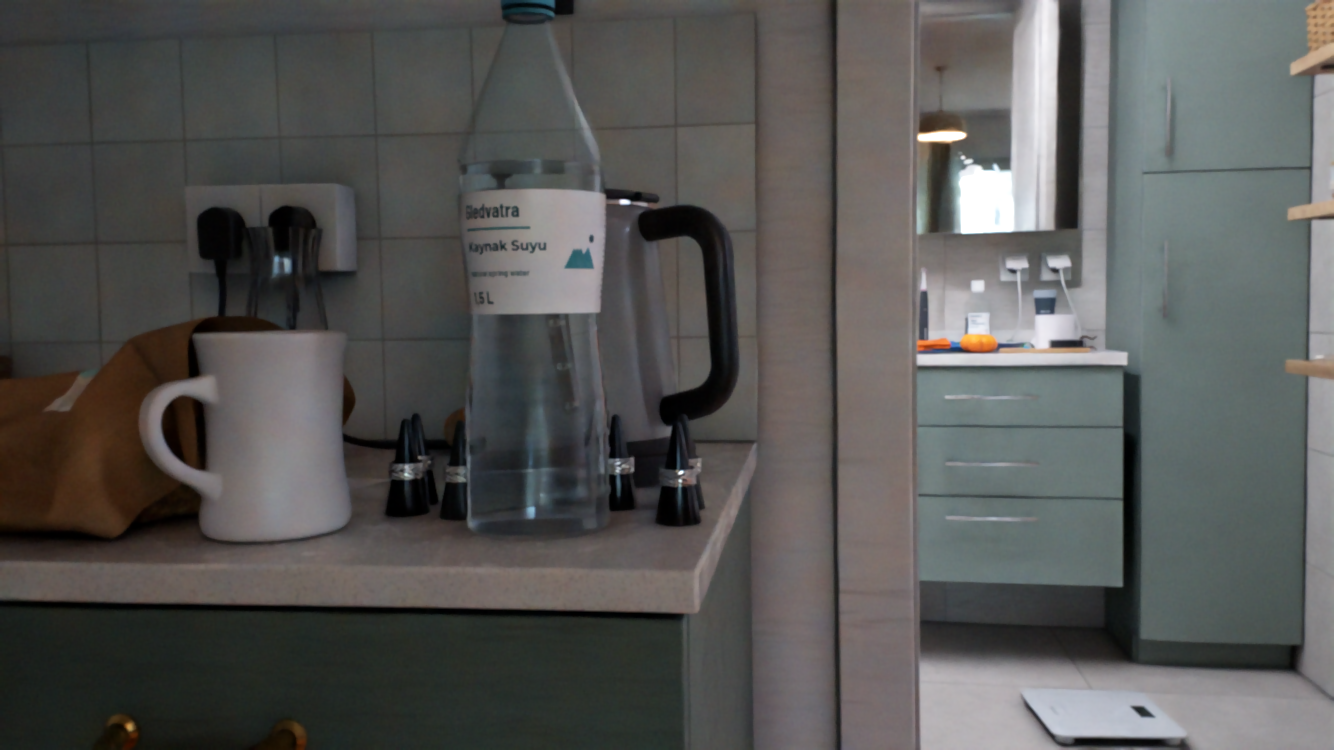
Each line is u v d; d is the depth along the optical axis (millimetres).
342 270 1111
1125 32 3274
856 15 1057
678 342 1101
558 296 657
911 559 1078
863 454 1079
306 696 618
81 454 676
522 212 647
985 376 3105
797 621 1111
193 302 1174
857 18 1057
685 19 1083
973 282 3467
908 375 1069
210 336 662
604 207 684
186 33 1171
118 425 693
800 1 1078
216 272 1103
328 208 1100
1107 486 3074
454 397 1138
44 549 664
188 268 1126
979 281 3458
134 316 1184
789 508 1106
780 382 1101
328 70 1138
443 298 1134
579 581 587
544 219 648
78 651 636
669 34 1086
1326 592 2956
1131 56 3209
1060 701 2834
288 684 619
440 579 598
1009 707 2879
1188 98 3056
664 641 587
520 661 599
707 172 1088
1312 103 3023
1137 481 3159
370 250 1143
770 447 1106
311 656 616
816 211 1086
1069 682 3062
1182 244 3078
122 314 1186
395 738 612
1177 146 3066
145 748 634
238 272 1142
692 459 740
